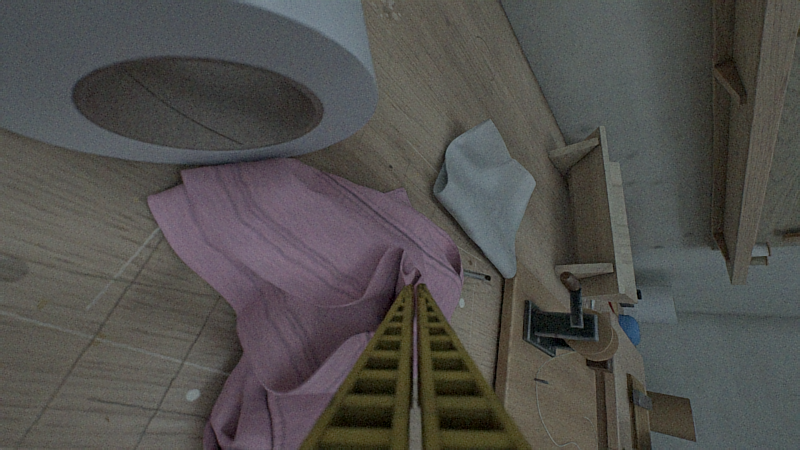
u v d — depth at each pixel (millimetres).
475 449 55
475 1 424
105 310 112
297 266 141
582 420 476
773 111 427
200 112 124
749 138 473
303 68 81
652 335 1546
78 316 107
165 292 126
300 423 132
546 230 524
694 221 878
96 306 111
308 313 135
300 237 140
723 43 468
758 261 832
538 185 525
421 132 282
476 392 73
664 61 527
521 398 324
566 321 333
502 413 62
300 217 135
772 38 354
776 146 596
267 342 124
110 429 109
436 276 204
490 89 421
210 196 130
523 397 328
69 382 103
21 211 101
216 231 129
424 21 313
